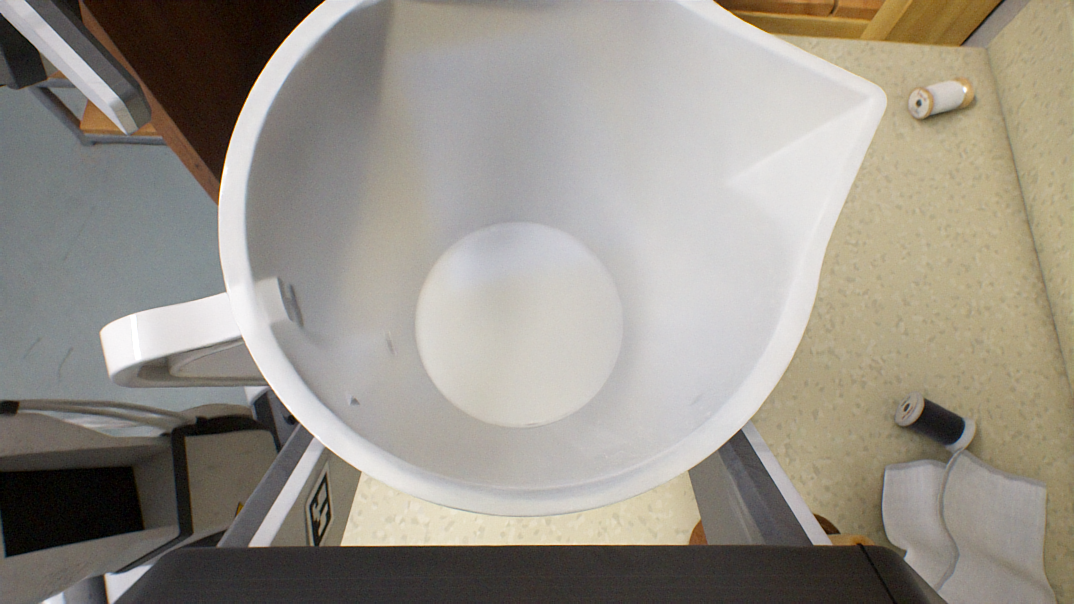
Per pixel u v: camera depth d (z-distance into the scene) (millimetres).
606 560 82
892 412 528
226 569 80
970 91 611
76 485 637
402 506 480
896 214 592
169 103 902
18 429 573
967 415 531
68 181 1537
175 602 76
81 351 1404
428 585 78
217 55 1035
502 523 481
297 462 120
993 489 509
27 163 1546
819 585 79
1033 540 491
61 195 1523
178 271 1478
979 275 576
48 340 1407
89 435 617
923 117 617
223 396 1389
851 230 583
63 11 153
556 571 80
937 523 483
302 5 1410
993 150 622
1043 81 588
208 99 1012
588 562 82
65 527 610
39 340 1406
